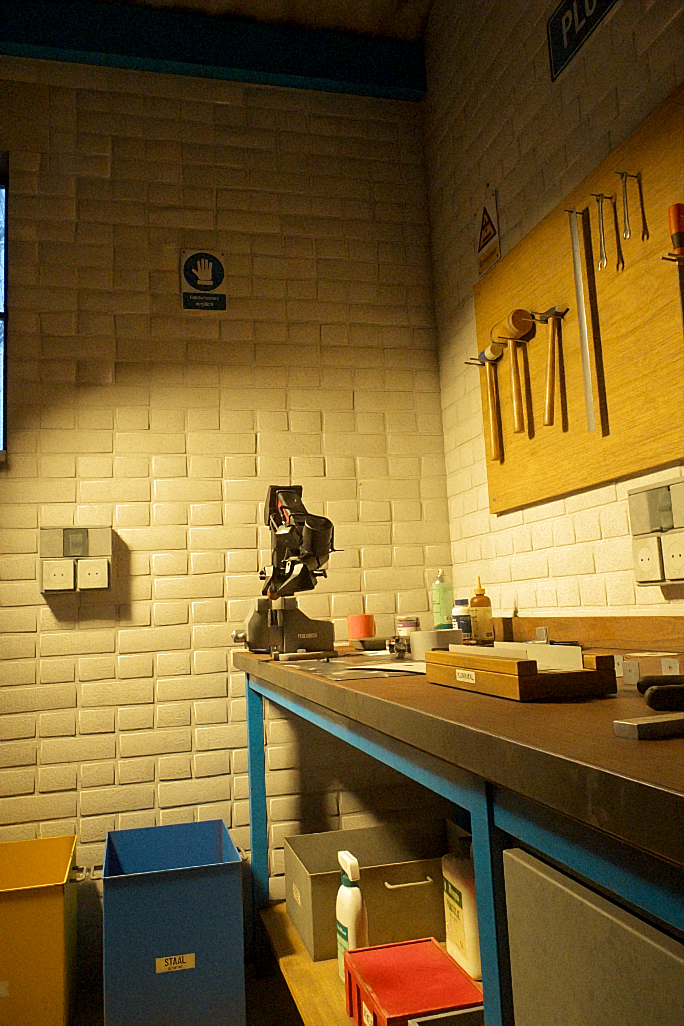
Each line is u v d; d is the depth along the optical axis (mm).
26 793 2325
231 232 2718
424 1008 1449
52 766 2352
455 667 1086
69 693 2388
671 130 1574
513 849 757
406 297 2839
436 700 971
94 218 2607
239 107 2789
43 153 2601
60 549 2388
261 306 2703
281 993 2190
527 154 2194
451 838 2398
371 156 2882
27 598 2397
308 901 1995
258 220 2743
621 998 575
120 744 2404
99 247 2600
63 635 2406
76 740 2376
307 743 2538
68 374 2518
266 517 2123
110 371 2550
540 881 687
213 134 2752
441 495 2763
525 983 716
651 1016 542
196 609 2511
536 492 2114
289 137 2814
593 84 1876
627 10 1745
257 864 2339
